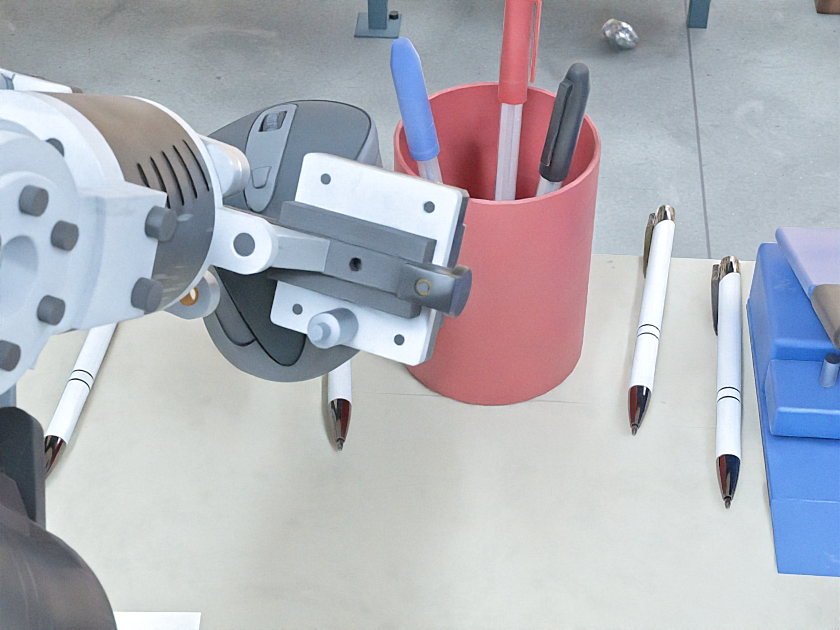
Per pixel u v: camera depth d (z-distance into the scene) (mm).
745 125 2240
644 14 2467
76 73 2346
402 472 568
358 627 517
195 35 2425
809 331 572
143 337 623
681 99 2290
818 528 544
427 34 2425
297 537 546
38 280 294
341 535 546
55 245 295
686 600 525
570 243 551
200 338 622
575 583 530
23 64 2365
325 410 592
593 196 553
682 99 2290
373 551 541
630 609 522
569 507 556
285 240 377
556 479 566
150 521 551
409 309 382
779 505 550
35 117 333
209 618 520
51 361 613
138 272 331
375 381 604
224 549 542
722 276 638
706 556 539
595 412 591
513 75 561
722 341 608
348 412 581
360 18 2453
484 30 2433
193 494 561
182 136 372
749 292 642
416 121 532
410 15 2467
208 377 606
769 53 2381
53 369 609
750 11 2473
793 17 2459
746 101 2285
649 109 2271
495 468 570
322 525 550
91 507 556
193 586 530
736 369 596
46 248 294
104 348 610
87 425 587
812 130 2230
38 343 306
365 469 570
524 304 558
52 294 301
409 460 573
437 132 585
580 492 561
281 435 582
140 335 624
